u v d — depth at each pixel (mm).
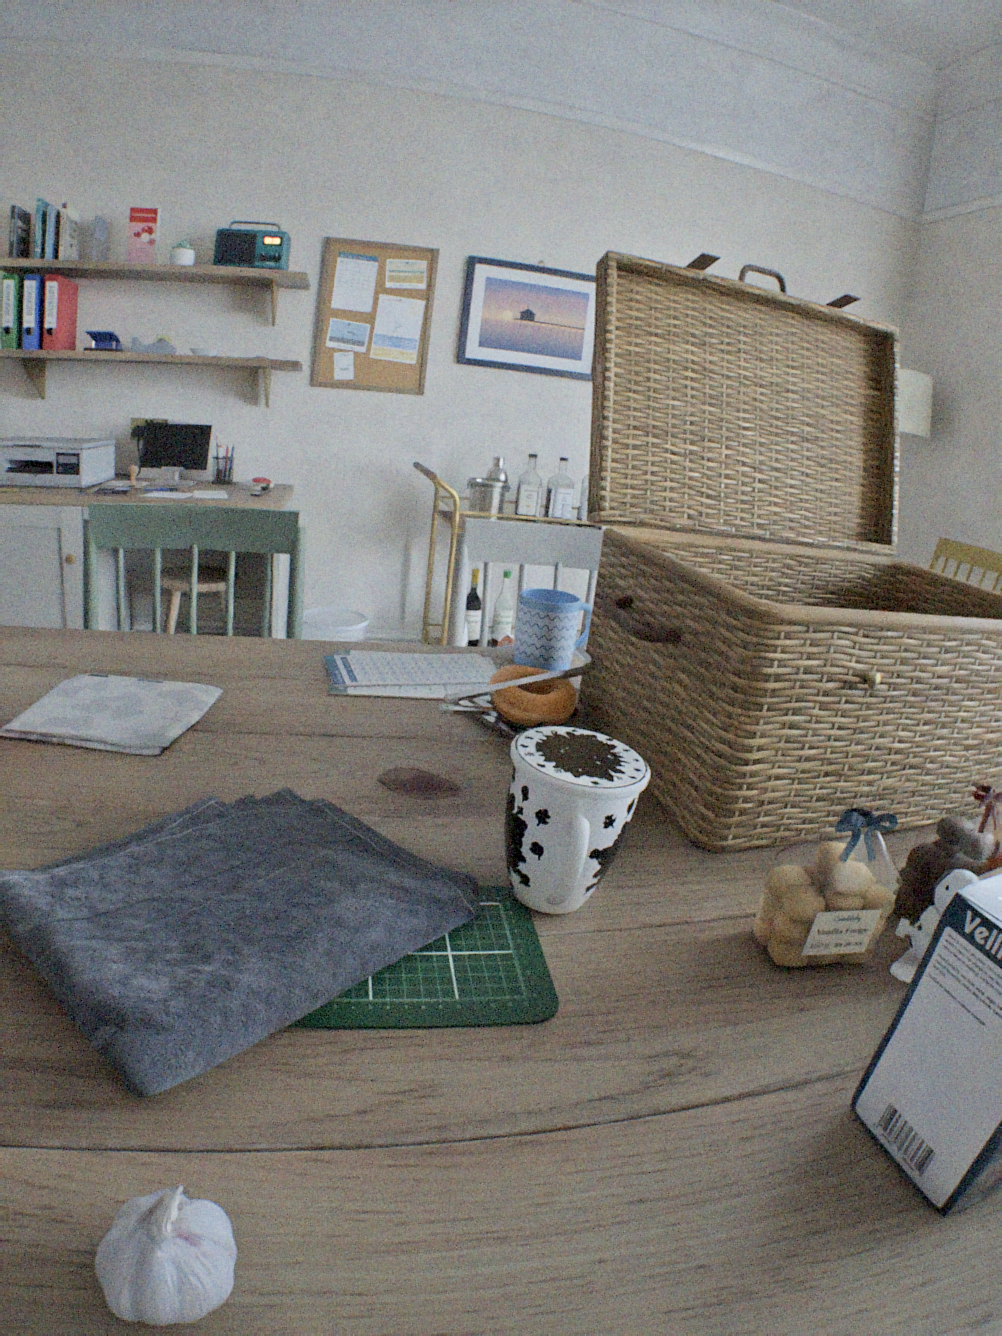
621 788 434
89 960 328
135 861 420
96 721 641
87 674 749
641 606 695
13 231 1982
